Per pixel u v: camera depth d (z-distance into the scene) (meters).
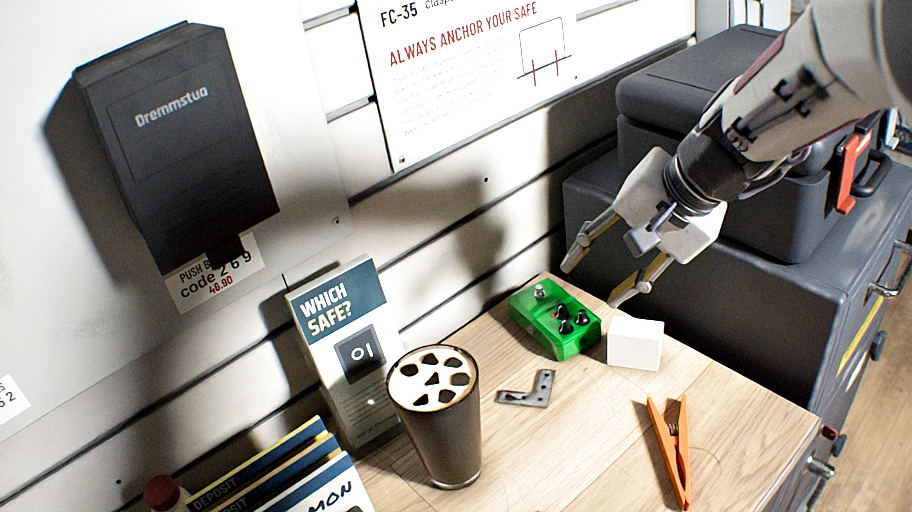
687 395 0.707
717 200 0.547
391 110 0.670
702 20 0.989
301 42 0.557
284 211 0.614
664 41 0.963
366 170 0.686
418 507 0.641
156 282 0.546
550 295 0.838
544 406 0.727
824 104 0.323
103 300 0.515
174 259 0.456
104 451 0.581
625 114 0.740
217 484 0.544
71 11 0.408
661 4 0.924
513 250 0.899
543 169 0.878
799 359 0.668
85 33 0.423
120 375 0.569
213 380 0.648
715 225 0.579
